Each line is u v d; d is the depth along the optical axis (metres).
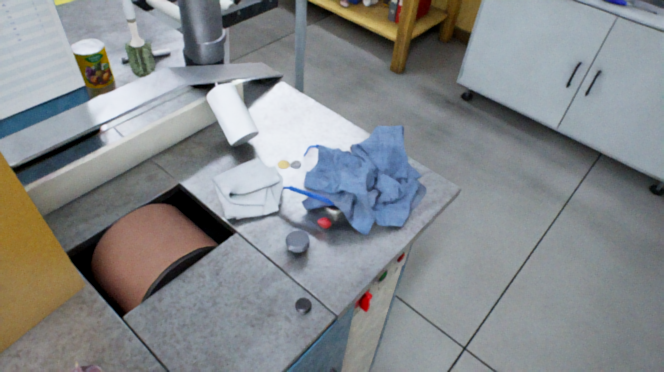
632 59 2.061
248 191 0.946
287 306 0.802
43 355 0.716
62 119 0.918
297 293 0.820
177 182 0.985
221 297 0.805
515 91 2.511
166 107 1.157
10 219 0.631
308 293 0.823
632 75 2.094
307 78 2.849
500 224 2.134
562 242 2.086
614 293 1.916
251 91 1.229
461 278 1.914
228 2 1.595
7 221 0.629
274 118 1.157
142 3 1.603
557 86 2.345
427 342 1.709
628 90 2.137
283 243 0.894
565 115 2.395
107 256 0.857
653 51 1.993
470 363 1.665
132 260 0.835
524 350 1.714
